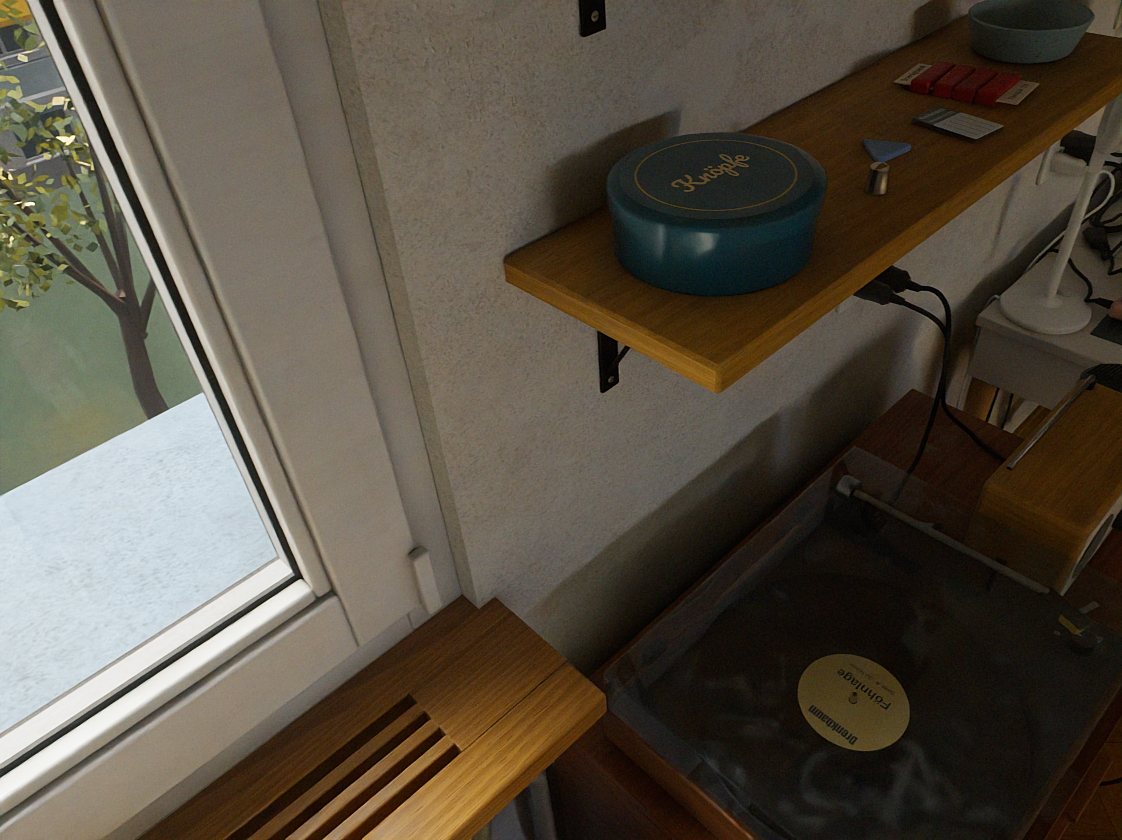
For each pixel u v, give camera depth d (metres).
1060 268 1.270
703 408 0.929
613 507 0.890
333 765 0.710
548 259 0.607
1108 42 0.837
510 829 1.076
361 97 0.485
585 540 0.881
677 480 0.963
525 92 0.563
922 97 0.771
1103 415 0.988
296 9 0.460
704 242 0.525
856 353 1.160
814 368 1.086
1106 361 1.228
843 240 0.595
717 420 0.965
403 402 0.647
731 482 1.067
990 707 0.779
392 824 0.653
